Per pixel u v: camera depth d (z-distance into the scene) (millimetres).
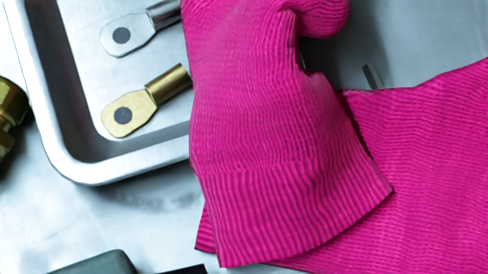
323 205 478
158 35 517
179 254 496
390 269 484
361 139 496
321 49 519
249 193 470
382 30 522
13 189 504
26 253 496
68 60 513
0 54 519
